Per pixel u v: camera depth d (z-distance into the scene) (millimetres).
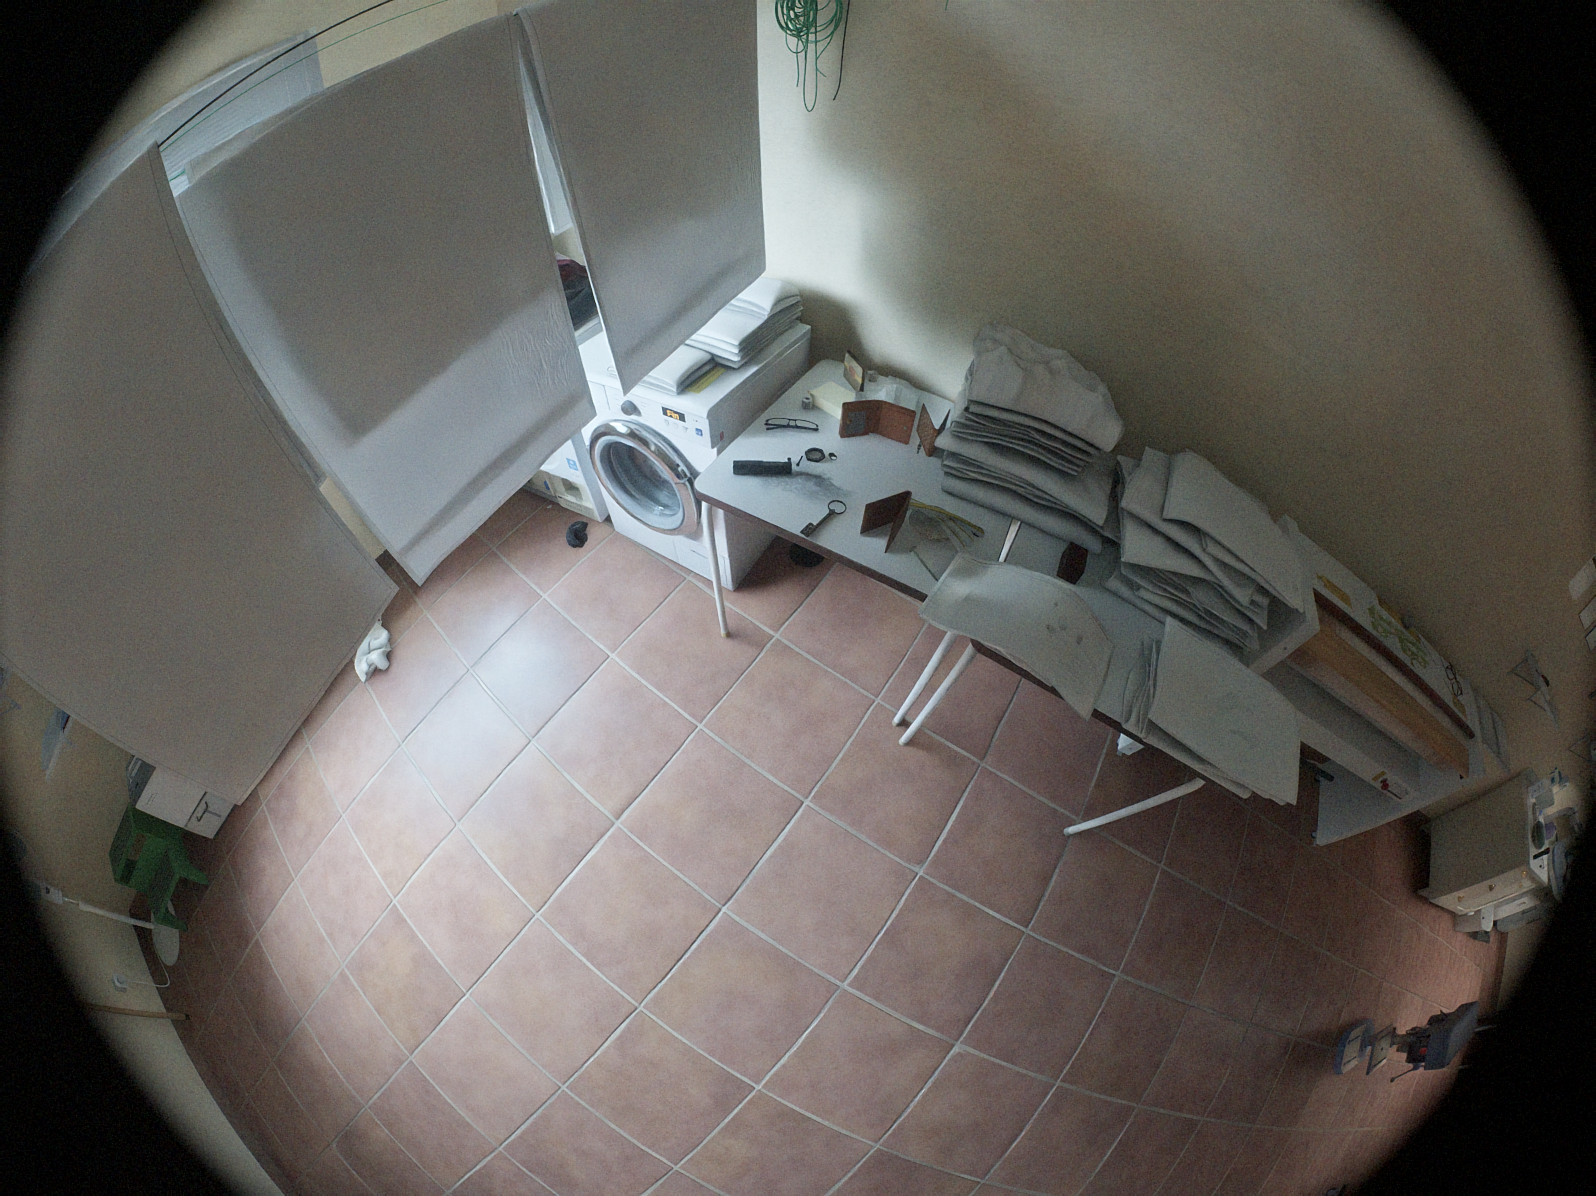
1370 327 513
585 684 1642
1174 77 443
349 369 517
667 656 1718
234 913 834
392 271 488
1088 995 1040
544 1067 881
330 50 413
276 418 401
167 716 297
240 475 357
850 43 721
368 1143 465
